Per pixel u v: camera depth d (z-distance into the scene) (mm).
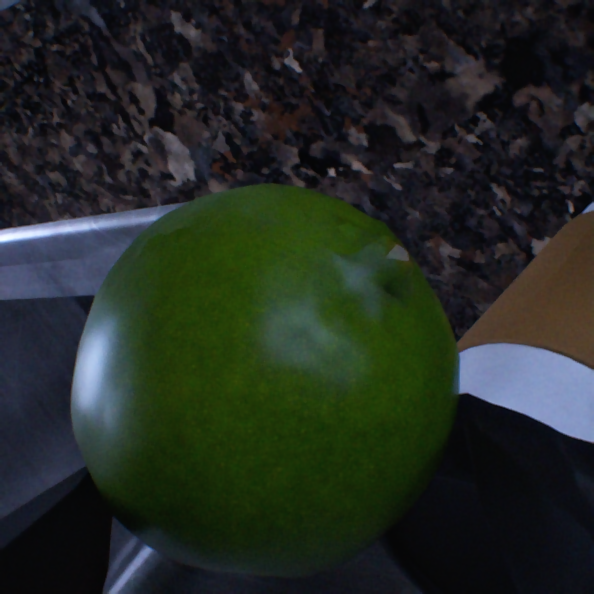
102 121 379
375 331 154
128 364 156
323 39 296
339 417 150
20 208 453
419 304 162
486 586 225
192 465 152
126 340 157
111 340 159
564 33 250
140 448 155
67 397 856
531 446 146
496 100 275
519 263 310
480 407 172
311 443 150
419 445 159
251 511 155
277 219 158
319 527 158
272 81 318
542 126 272
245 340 149
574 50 251
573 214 286
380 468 155
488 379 213
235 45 317
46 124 401
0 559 148
